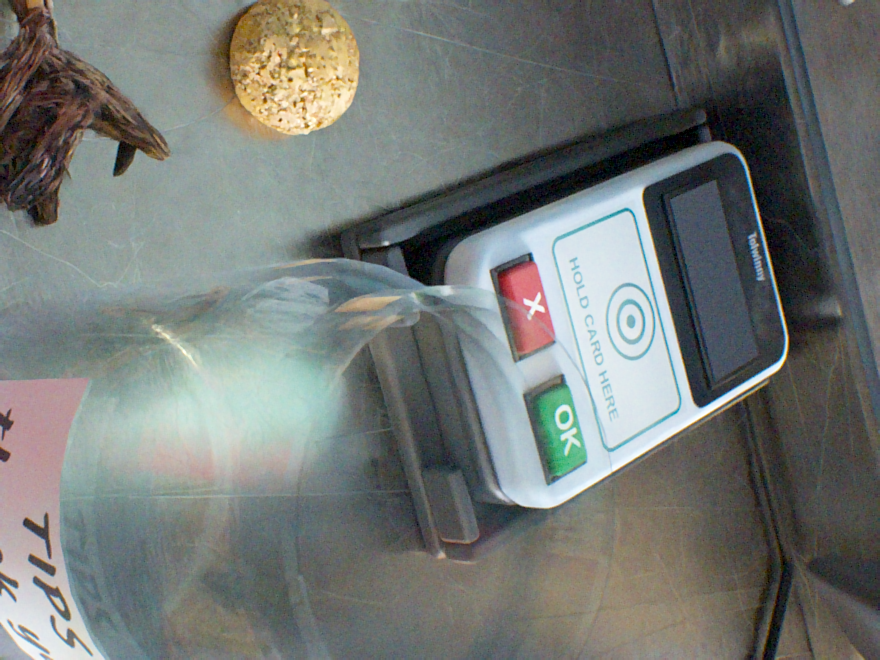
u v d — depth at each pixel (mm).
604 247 368
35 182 270
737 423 463
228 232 341
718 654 447
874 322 431
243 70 339
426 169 383
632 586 424
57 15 316
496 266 343
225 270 339
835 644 470
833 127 422
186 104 336
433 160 385
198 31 340
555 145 417
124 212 323
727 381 397
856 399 435
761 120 432
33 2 295
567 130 421
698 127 430
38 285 308
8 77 282
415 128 382
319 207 359
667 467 438
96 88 288
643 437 373
